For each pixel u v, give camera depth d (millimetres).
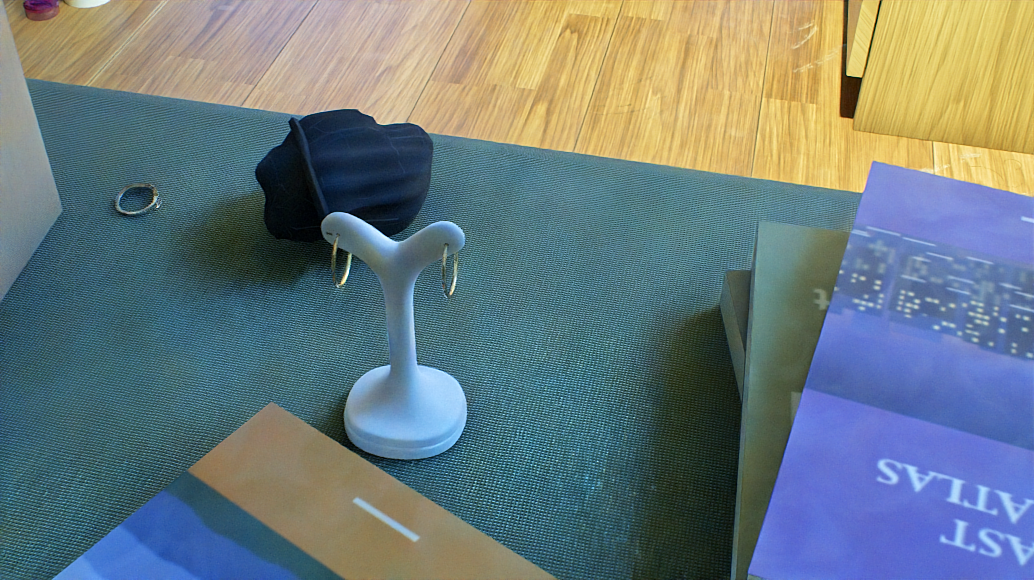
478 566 380
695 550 418
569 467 445
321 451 415
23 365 481
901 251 442
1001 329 411
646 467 445
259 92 1410
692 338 497
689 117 1381
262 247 538
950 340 407
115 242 539
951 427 377
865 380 392
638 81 1438
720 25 1542
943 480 361
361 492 402
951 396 387
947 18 1254
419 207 521
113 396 469
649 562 414
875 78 1317
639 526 425
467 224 552
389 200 510
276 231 517
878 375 394
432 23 1536
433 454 447
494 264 531
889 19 1269
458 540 388
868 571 336
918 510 352
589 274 527
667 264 533
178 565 379
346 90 1415
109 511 427
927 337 408
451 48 1490
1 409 463
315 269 527
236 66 1453
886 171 480
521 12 1561
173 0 1575
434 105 1393
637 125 1367
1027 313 418
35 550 414
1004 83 1287
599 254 537
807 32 1532
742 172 1302
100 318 502
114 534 388
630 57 1479
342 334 497
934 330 411
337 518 394
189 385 474
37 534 419
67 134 603
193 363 483
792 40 1516
